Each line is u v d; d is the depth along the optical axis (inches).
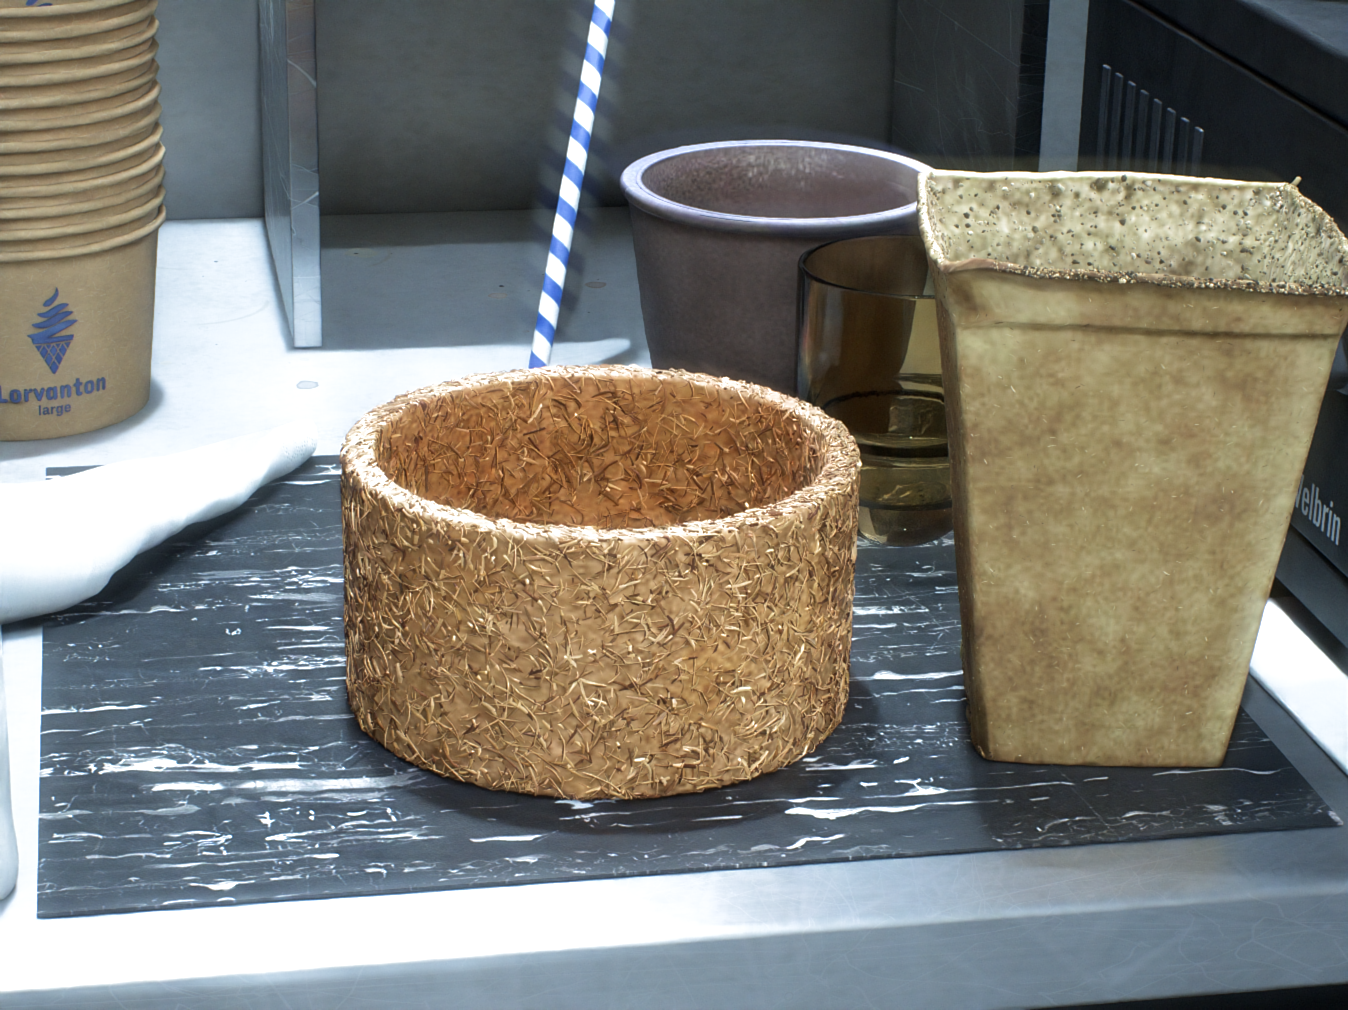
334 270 51.87
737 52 55.81
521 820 32.18
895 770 33.52
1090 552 32.41
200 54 53.97
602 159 56.06
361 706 34.10
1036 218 35.00
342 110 54.82
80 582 36.93
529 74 55.22
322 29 54.22
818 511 32.73
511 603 31.92
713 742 32.68
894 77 55.79
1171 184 34.90
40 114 41.54
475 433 36.45
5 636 36.72
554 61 55.22
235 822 32.01
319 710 34.72
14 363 42.82
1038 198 34.91
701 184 44.04
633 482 37.19
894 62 56.44
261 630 36.89
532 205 56.13
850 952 30.48
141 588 38.08
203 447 43.05
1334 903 31.37
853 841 31.87
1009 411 31.67
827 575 33.25
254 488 40.57
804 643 33.15
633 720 32.28
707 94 55.99
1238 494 32.05
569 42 55.15
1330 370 31.41
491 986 29.85
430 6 54.43
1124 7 42.50
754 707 32.84
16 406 43.12
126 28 42.23
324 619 37.25
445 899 30.62
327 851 31.43
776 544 32.31
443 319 49.32
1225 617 32.78
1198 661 33.04
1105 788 33.19
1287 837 32.29
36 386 43.05
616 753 32.42
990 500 32.20
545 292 44.97
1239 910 31.18
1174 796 33.04
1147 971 31.24
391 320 49.21
